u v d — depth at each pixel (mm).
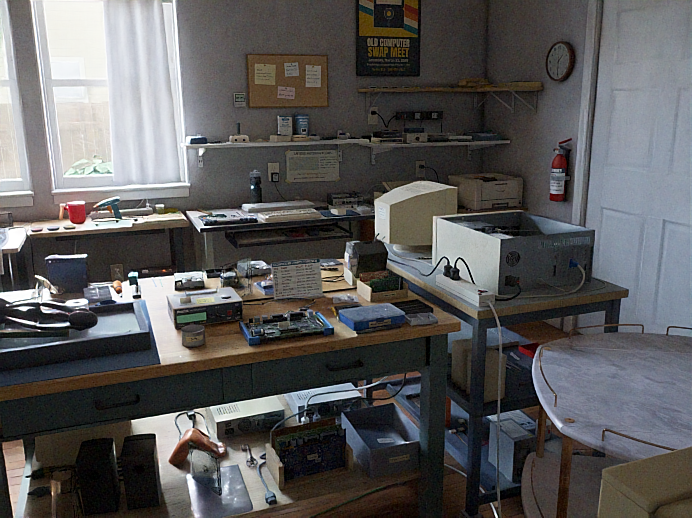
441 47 4313
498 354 2005
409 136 4045
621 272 3492
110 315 1843
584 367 1611
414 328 1817
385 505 2255
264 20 3862
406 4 4149
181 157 3968
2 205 3569
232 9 3782
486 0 4354
